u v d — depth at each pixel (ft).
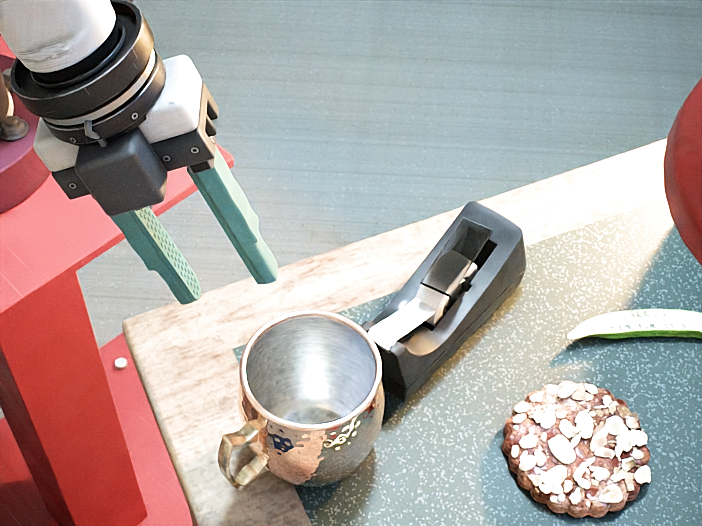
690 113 1.571
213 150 1.768
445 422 2.574
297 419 2.568
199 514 2.419
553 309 2.785
